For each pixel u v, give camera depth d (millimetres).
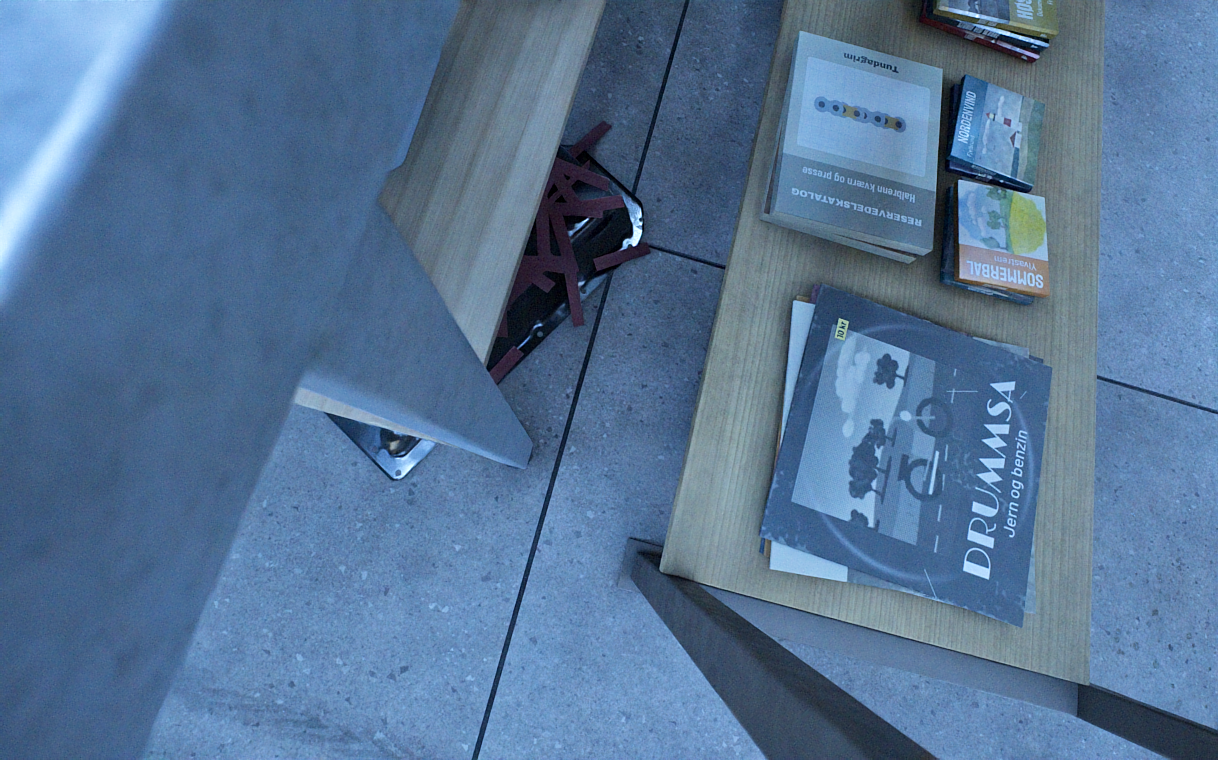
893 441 606
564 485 767
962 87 738
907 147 682
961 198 681
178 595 78
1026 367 646
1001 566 586
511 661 708
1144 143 1037
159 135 55
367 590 708
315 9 73
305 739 662
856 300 642
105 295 54
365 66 88
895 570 572
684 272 865
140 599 71
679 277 862
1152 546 846
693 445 599
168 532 72
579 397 799
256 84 66
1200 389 923
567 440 783
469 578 725
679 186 901
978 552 587
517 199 538
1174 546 850
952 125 729
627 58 949
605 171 887
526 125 558
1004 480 610
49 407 52
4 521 50
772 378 628
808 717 228
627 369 817
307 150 79
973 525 593
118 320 56
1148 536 849
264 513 716
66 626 60
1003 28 754
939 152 731
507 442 447
